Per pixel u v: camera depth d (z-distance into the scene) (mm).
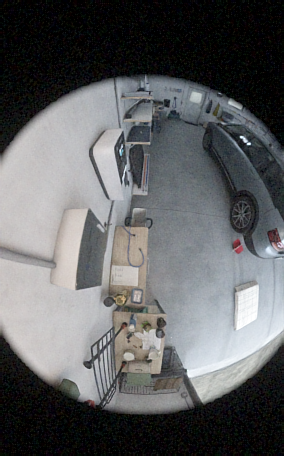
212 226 1901
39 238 213
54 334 217
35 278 195
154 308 1356
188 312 1533
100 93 213
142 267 896
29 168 134
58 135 172
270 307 1456
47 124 114
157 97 2345
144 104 910
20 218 146
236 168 1493
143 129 972
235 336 1362
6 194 97
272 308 1442
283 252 1048
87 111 225
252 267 1714
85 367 317
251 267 1714
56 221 275
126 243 941
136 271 886
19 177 116
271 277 1647
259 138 774
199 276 1678
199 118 3095
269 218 979
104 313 721
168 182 2124
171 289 1626
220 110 2209
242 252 1790
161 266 1711
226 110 2061
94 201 526
